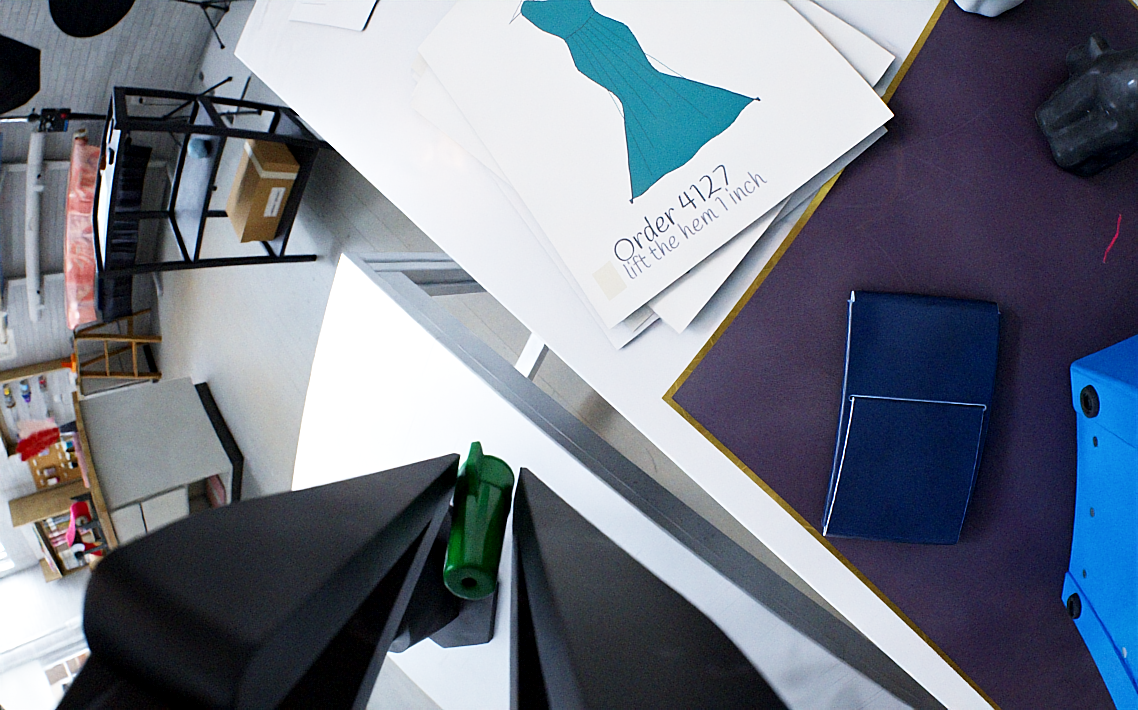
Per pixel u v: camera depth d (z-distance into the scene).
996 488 0.128
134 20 1.463
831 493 0.155
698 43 0.153
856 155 0.138
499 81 0.196
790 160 0.146
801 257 0.157
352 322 0.444
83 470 1.550
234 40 1.768
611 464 0.365
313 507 0.053
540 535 0.066
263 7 0.310
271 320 1.712
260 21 0.313
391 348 0.420
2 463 1.895
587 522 0.074
